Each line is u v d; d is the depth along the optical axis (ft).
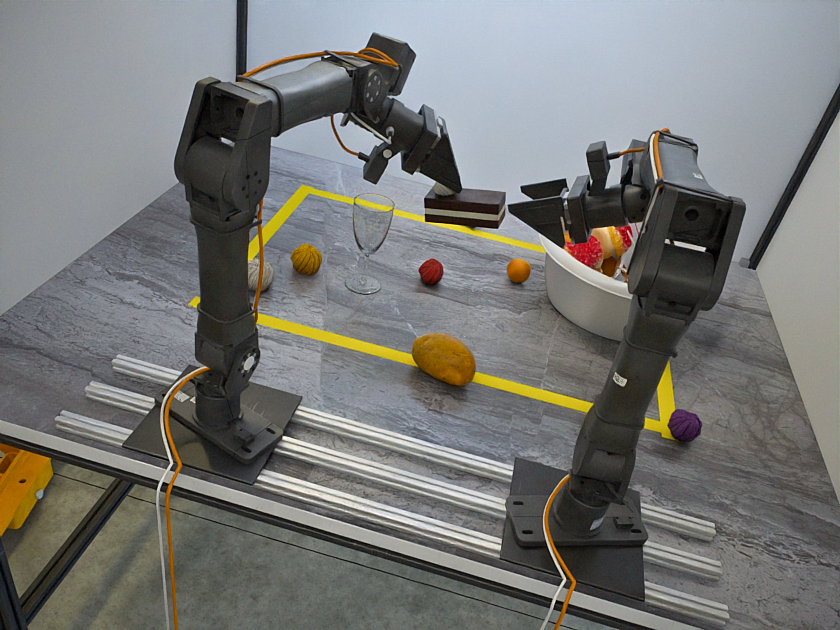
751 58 4.940
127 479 3.271
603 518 3.139
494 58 5.327
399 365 3.972
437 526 3.033
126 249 4.468
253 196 2.579
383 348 4.074
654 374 2.641
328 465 3.253
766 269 5.491
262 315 4.140
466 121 5.641
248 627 5.459
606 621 3.061
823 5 4.673
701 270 2.416
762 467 3.776
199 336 3.000
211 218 2.593
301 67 5.700
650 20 4.951
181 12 4.722
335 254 4.839
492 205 3.477
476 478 3.372
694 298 2.448
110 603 5.433
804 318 4.612
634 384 2.675
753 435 3.984
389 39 3.201
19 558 5.610
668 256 2.428
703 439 3.884
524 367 4.149
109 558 5.738
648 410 4.012
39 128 3.670
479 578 3.119
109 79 4.143
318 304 4.325
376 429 3.434
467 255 5.133
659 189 2.441
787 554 3.305
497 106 5.520
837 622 3.038
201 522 6.159
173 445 3.004
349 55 3.012
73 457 3.291
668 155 2.815
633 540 3.071
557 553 2.889
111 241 4.515
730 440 3.915
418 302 4.525
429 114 3.402
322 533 3.176
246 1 5.484
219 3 5.201
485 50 5.310
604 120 5.397
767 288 5.369
